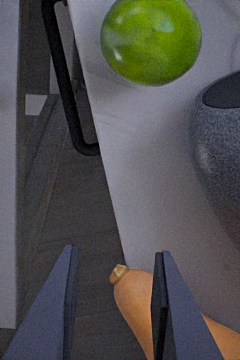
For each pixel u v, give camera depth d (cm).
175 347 15.2
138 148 42.1
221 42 39.8
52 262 136.4
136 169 42.6
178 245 44.4
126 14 34.0
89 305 139.9
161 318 17.4
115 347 143.5
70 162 129.1
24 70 49.8
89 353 144.1
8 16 44.3
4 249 50.2
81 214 132.8
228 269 45.0
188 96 41.0
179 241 44.3
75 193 131.3
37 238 65.7
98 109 41.3
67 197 131.6
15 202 48.9
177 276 18.7
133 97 41.0
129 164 42.5
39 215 66.5
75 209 132.4
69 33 107.0
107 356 144.3
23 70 49.2
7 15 44.2
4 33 44.7
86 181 130.4
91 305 139.8
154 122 41.5
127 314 42.9
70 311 17.4
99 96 41.0
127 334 142.3
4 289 51.4
